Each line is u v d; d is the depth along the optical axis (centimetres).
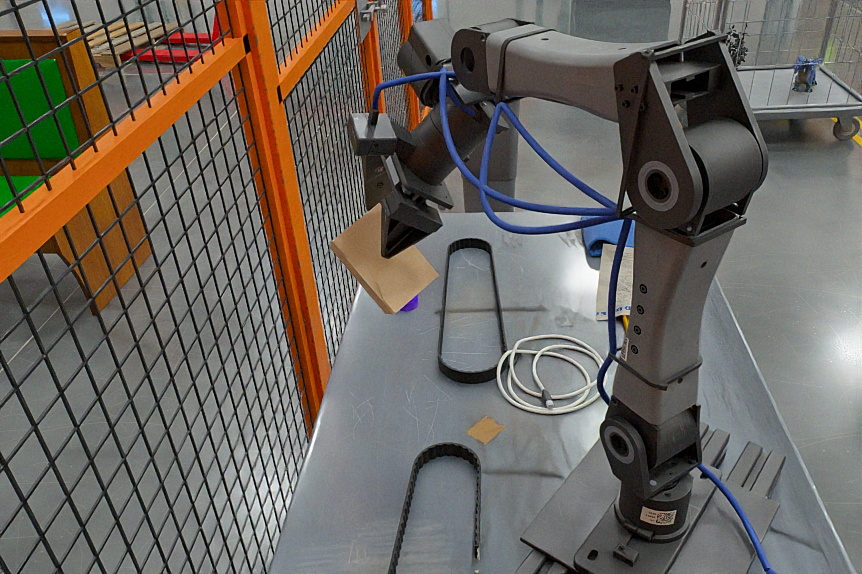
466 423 93.1
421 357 105.0
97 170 80.8
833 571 73.0
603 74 53.9
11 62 270.1
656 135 50.3
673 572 68.4
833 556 74.4
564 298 115.6
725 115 53.5
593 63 54.6
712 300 112.8
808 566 73.5
